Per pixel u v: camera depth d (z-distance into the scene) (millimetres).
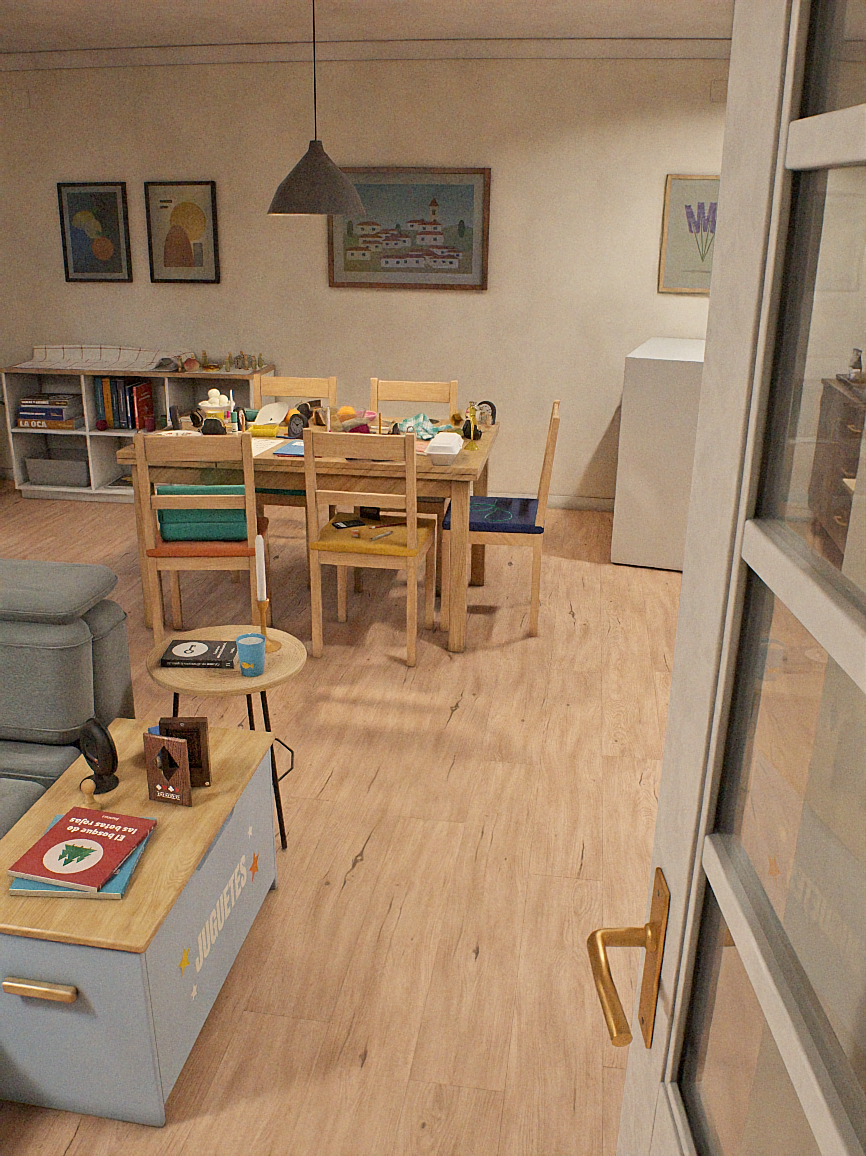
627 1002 2187
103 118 5572
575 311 5527
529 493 5915
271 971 2270
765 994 613
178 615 4116
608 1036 2094
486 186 5357
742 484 670
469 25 4724
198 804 2115
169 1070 1879
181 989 1921
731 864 718
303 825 2823
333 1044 2067
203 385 5986
